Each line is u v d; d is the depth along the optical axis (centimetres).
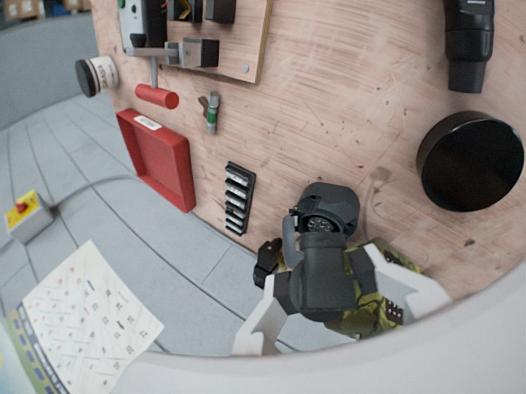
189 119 23.9
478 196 9.0
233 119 20.2
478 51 5.0
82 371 15.7
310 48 12.1
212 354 24.4
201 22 13.3
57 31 61.3
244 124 19.8
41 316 18.4
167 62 12.7
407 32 8.2
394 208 16.4
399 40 8.8
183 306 29.3
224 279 34.7
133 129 33.8
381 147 13.9
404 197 15.2
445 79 8.5
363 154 15.1
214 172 28.4
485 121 6.7
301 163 19.2
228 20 11.6
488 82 6.7
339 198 16.6
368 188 16.8
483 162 7.8
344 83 12.5
